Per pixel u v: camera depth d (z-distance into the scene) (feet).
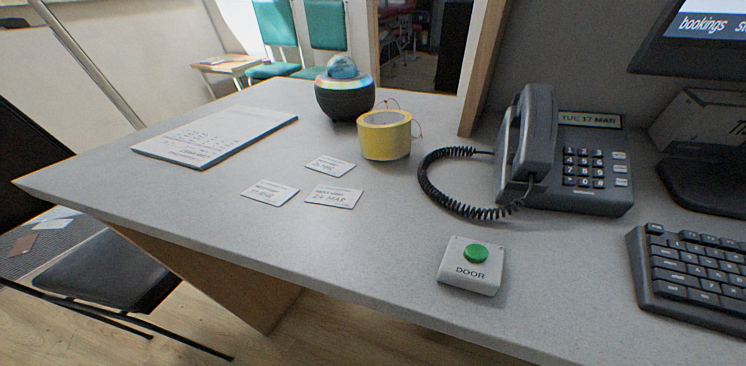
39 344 3.277
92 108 5.511
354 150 1.371
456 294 0.761
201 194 1.107
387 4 9.599
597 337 0.671
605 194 0.937
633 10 1.219
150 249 1.733
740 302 0.669
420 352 3.188
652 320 0.702
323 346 3.244
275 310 3.320
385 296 0.758
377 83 7.170
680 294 0.690
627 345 0.656
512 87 1.624
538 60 1.479
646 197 1.079
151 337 3.301
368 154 1.270
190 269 2.048
